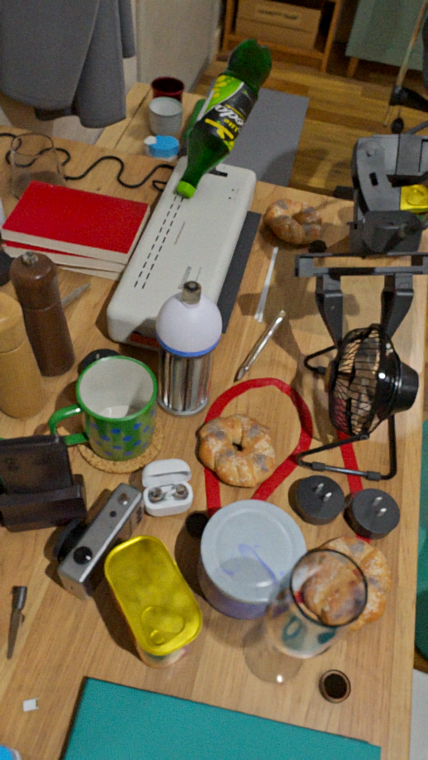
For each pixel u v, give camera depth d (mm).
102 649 552
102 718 503
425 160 617
